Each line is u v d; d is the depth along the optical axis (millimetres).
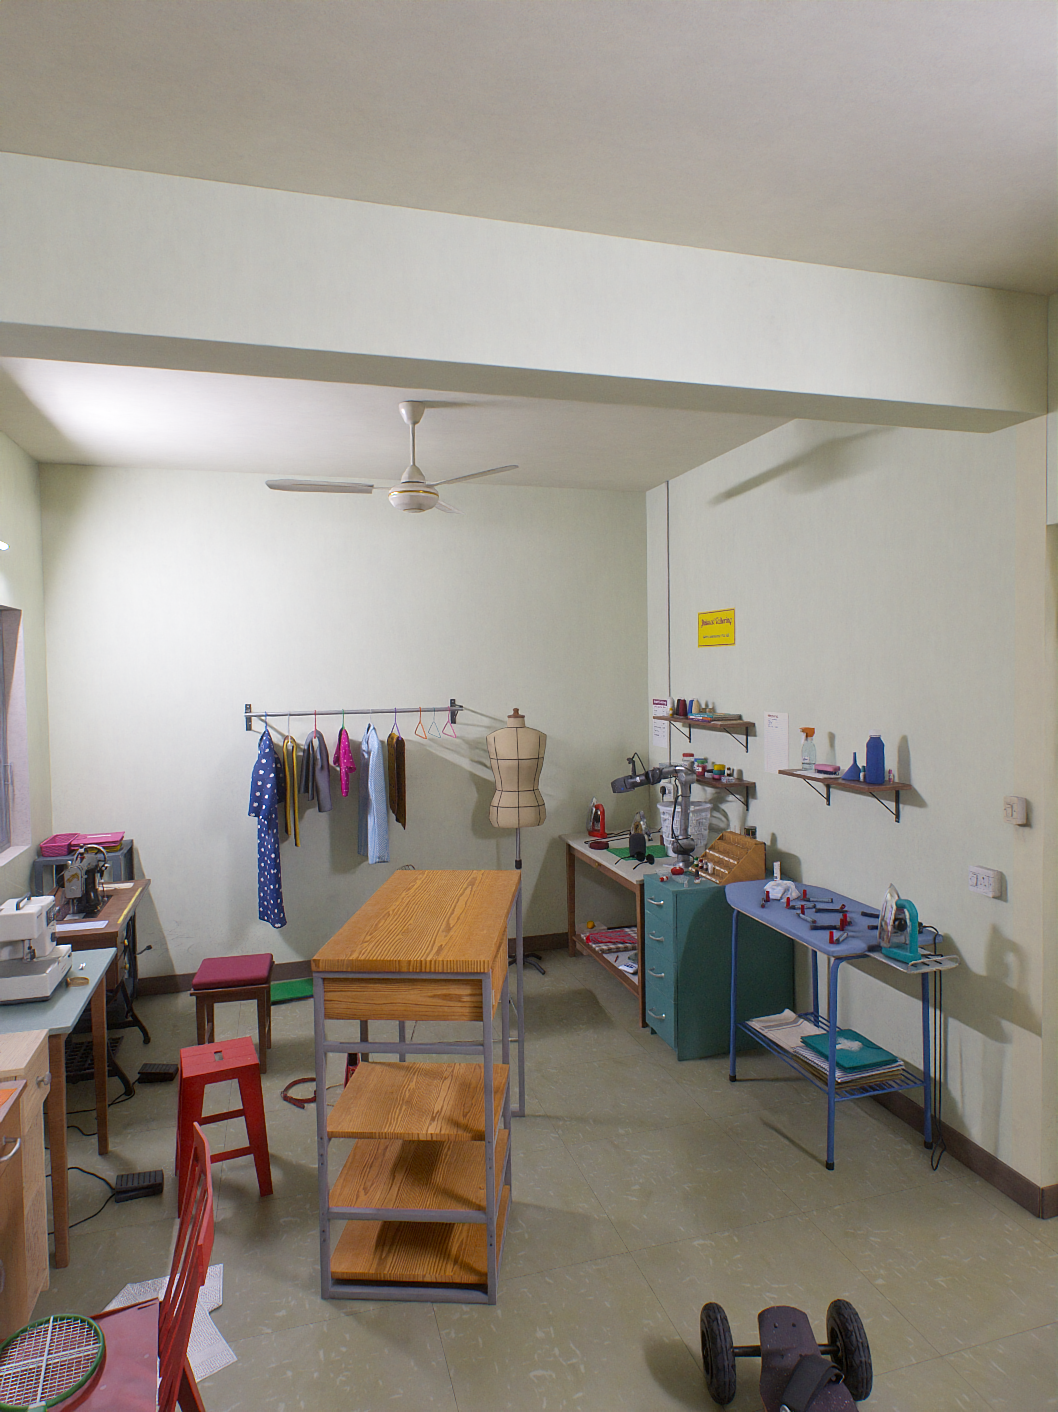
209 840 4834
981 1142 2979
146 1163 3131
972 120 1776
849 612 3594
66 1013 2625
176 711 4763
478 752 5262
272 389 3407
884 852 3422
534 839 5383
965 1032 3037
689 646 4999
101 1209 2858
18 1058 2299
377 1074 2782
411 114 1730
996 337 2585
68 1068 3655
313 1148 3213
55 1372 1661
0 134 1774
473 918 2750
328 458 4532
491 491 5233
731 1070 3679
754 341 2353
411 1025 4307
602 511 5443
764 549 4206
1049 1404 2061
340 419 3829
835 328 2425
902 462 3268
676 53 1569
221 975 3782
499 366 2157
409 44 1536
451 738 5211
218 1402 2102
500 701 5292
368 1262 2497
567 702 5417
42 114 1713
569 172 1941
